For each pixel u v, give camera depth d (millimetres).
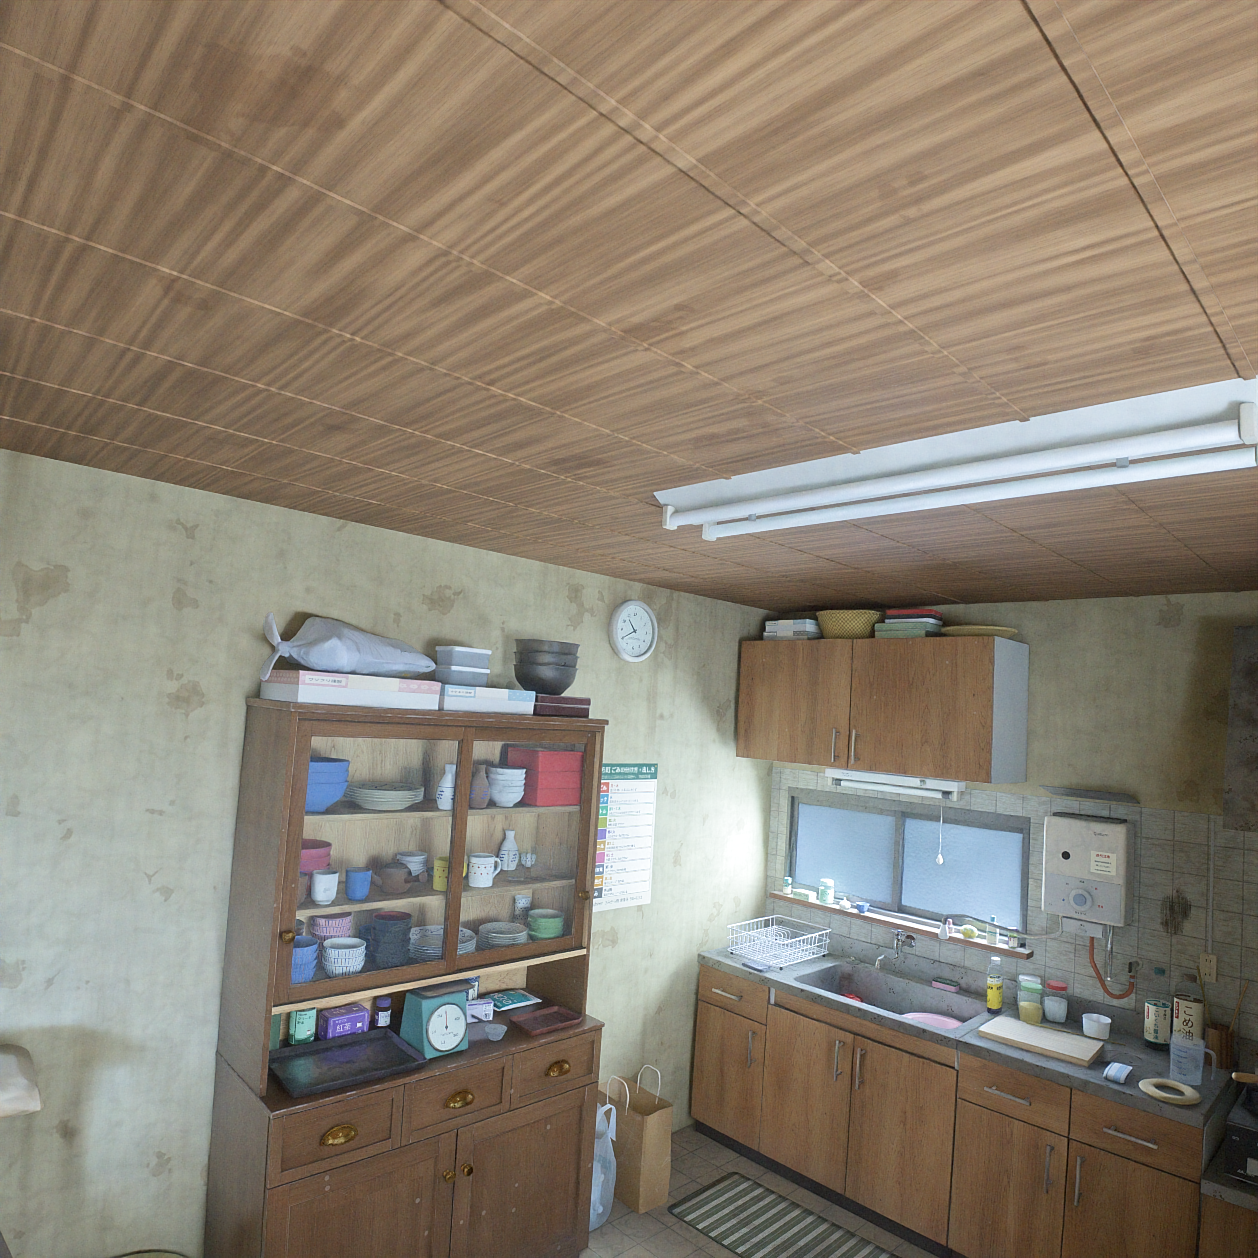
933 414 1391
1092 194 782
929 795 3431
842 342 1150
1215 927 2686
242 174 839
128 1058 2103
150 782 2174
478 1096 2358
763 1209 2976
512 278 1033
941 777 3094
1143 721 2931
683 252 949
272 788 2139
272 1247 1919
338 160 811
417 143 780
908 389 1295
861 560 2695
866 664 3385
